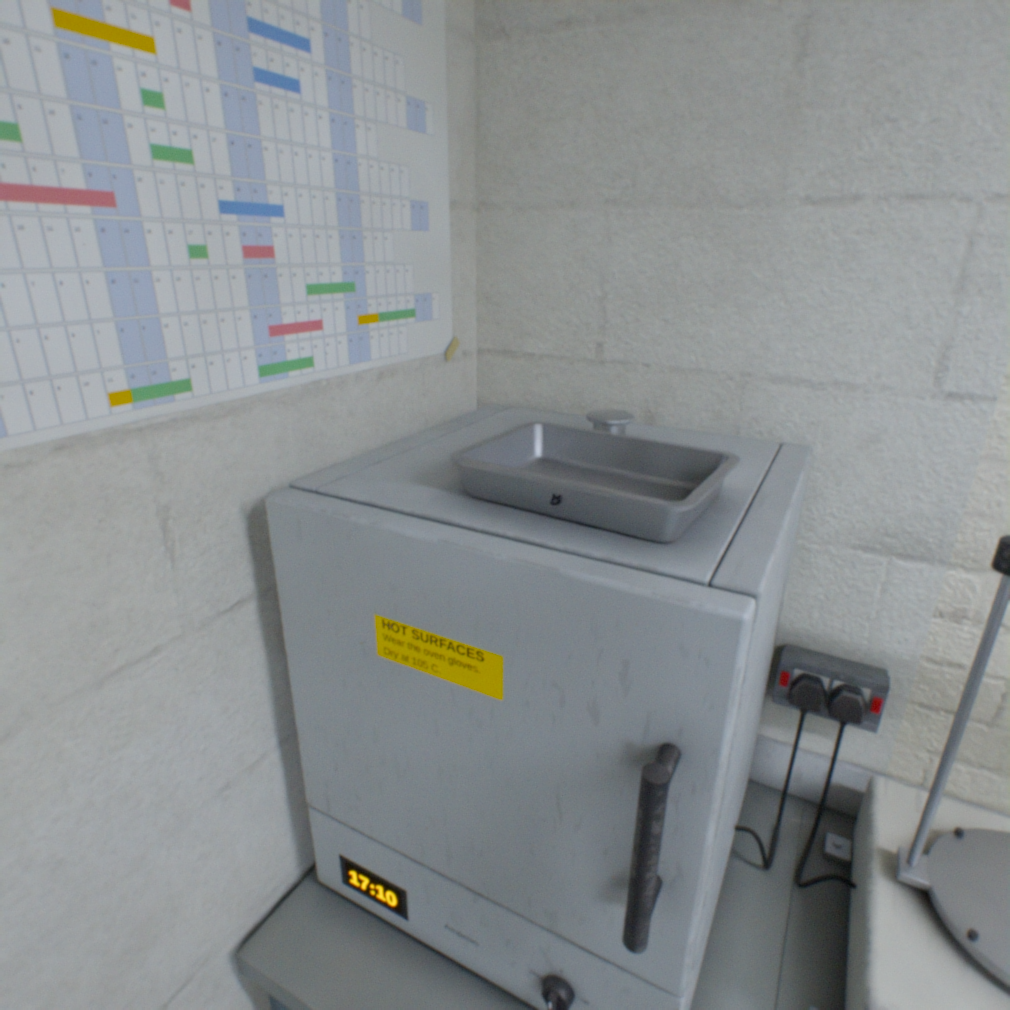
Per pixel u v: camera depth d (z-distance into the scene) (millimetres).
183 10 566
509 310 1053
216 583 715
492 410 1038
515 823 659
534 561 545
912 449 845
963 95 711
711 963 821
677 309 928
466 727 647
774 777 1083
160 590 655
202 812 759
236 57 617
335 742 764
